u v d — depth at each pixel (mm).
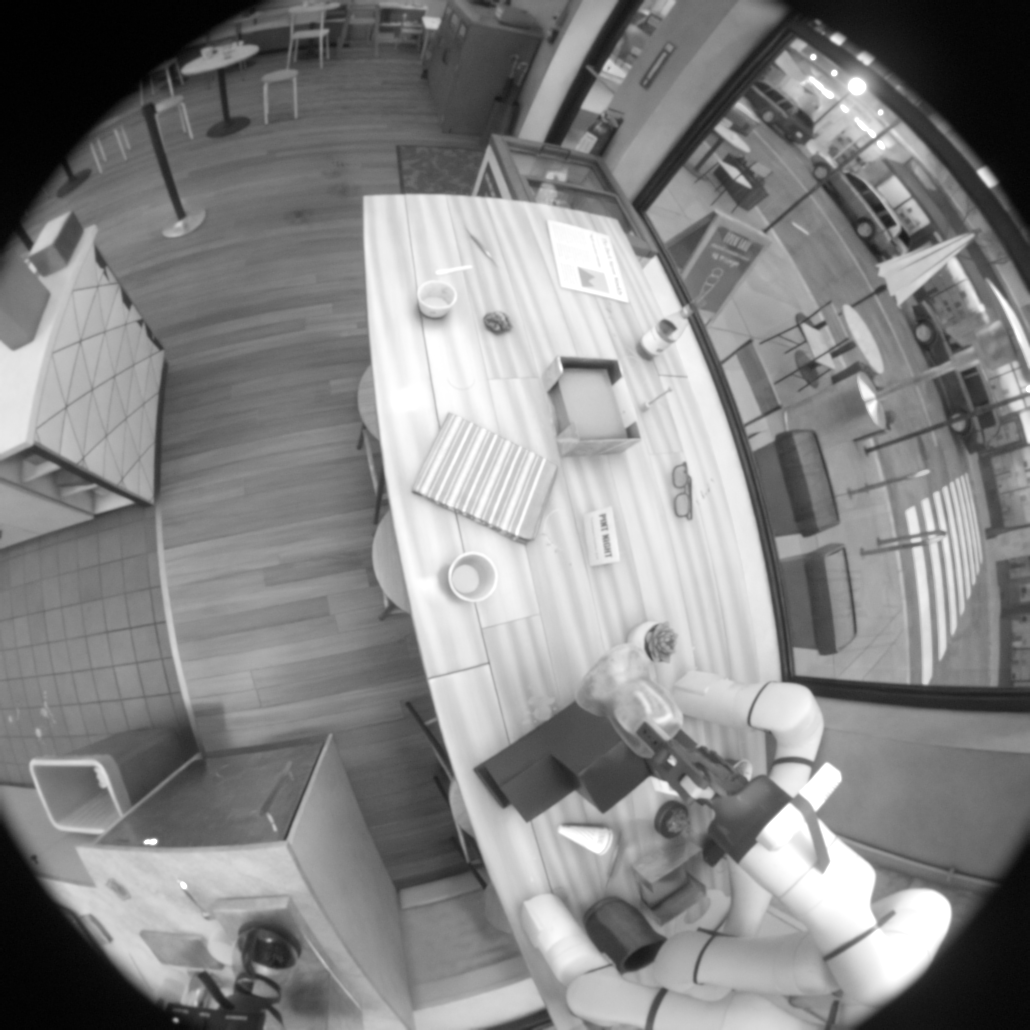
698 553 858
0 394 421
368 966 620
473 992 756
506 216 855
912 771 717
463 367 742
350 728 1477
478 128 2213
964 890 370
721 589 867
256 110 1674
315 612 1514
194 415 1424
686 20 618
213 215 1518
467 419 728
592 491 789
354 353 1728
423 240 763
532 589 718
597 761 486
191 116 1441
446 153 2151
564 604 733
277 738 1361
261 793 884
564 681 710
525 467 738
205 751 1227
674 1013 248
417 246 755
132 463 1093
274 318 1609
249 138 1637
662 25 718
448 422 701
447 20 1480
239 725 1312
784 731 496
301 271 1685
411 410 696
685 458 892
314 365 1655
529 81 1732
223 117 1444
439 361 728
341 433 1659
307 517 1560
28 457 607
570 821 666
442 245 776
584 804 681
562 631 724
